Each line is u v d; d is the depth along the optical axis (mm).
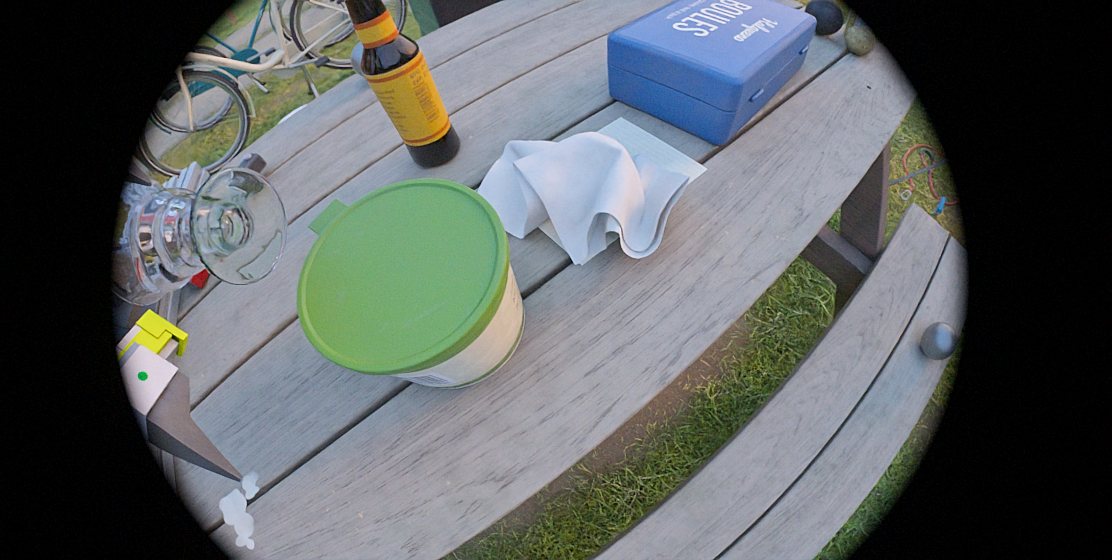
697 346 293
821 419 493
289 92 2117
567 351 308
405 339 208
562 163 316
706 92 335
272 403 321
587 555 802
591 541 812
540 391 296
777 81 381
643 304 316
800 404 511
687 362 289
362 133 492
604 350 303
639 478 864
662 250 337
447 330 206
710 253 329
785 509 443
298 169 482
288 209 445
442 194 254
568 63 496
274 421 312
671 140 398
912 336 514
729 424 898
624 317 314
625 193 292
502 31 576
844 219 639
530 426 284
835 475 448
